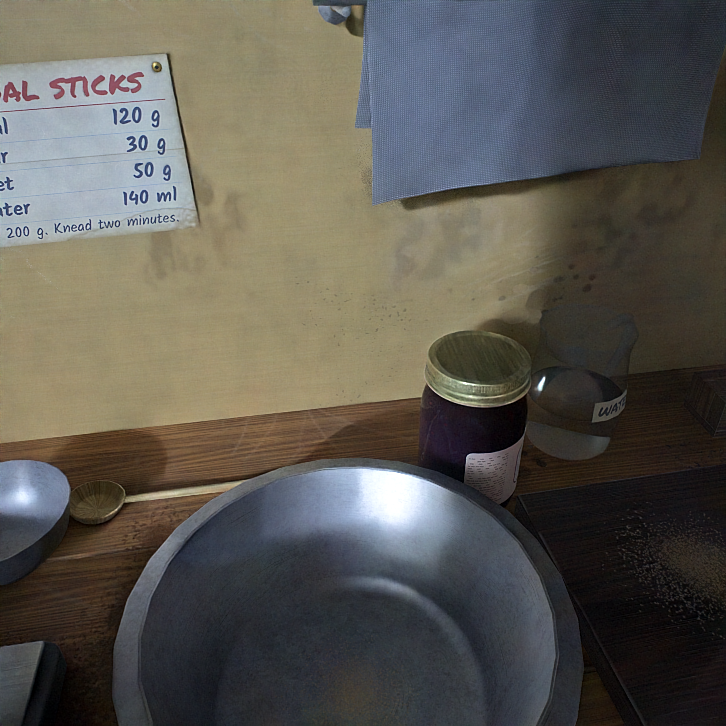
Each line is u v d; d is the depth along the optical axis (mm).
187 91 457
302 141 489
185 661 359
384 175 451
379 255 551
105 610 436
